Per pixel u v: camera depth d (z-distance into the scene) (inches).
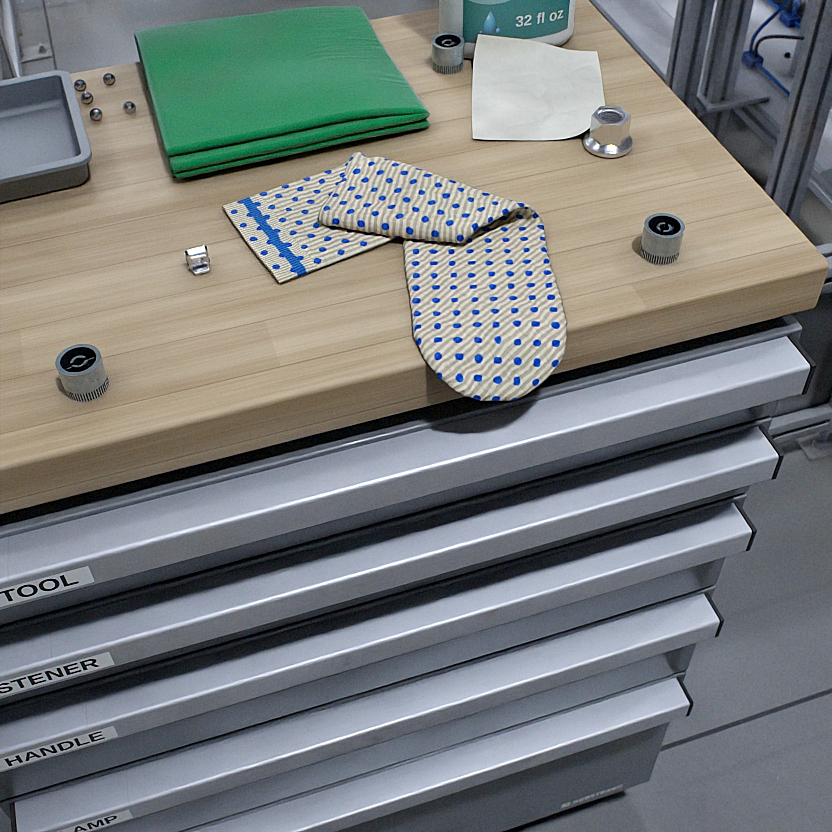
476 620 31.22
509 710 38.98
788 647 57.46
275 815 38.26
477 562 29.04
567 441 26.44
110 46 101.44
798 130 54.33
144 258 27.26
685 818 51.36
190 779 33.07
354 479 25.27
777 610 59.01
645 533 32.77
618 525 32.29
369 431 26.05
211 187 29.24
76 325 25.63
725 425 30.32
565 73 32.84
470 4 32.05
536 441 26.06
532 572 31.89
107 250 27.50
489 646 35.08
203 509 24.74
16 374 24.56
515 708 39.02
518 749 39.79
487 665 35.56
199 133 29.53
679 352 27.70
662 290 26.12
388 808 38.84
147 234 27.91
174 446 23.95
